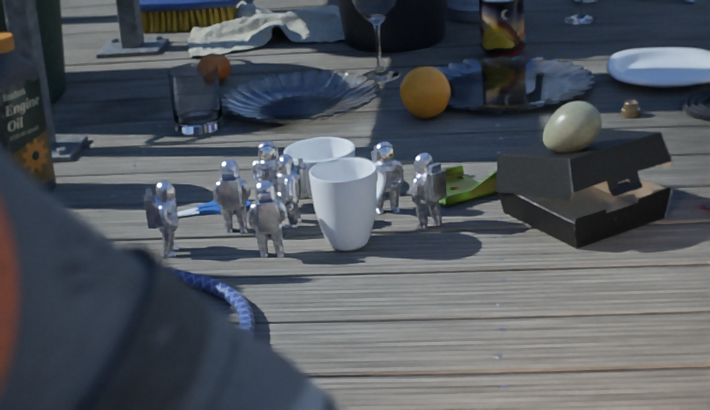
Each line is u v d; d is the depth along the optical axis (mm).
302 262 1680
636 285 1549
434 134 2093
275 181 1818
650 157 1675
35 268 332
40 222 341
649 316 1475
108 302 346
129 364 341
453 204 1809
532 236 1701
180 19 2797
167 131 2199
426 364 1415
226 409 358
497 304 1532
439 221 1752
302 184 1761
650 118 2084
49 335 331
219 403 358
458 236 1719
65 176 2045
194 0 2773
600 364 1385
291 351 1465
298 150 1920
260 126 2185
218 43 2669
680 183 1827
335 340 1481
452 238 1714
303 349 1467
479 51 2499
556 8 2760
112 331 344
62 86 2433
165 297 362
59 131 2245
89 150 2141
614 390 1335
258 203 1657
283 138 2122
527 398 1335
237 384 366
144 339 347
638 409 1297
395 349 1451
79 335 336
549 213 1674
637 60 2339
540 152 1705
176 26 2801
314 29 2704
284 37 2704
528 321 1487
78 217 362
